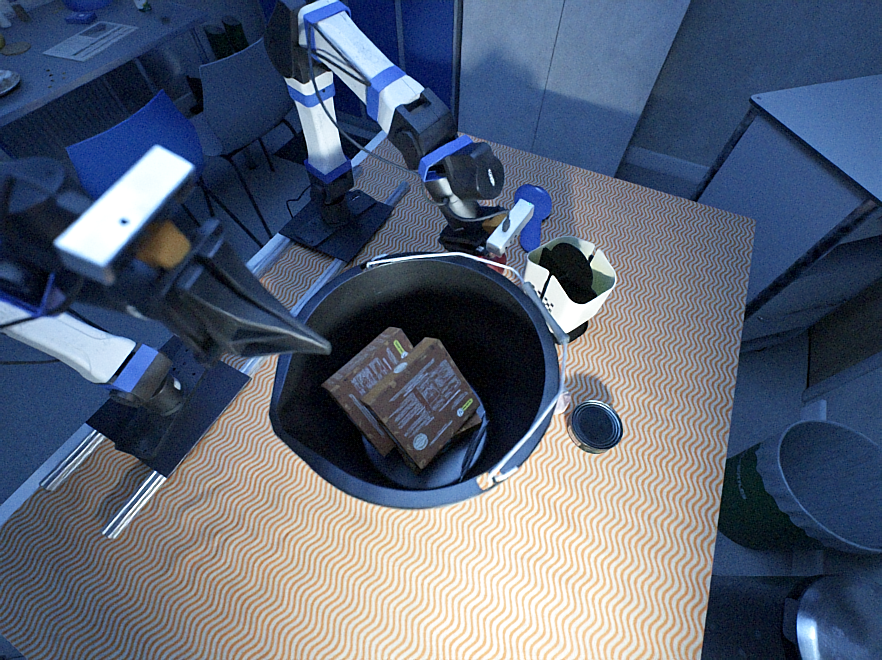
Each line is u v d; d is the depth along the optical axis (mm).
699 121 1963
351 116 2432
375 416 529
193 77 2442
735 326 804
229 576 579
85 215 221
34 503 634
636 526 611
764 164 1037
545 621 549
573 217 976
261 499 635
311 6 522
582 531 608
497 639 539
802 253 993
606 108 1656
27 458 1400
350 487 395
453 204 594
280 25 540
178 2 2279
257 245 1942
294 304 840
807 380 1543
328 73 641
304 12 518
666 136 2085
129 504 616
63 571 584
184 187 261
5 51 1478
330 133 718
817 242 951
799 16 1542
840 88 1043
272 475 655
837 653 710
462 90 1904
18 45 1503
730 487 1169
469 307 599
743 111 1849
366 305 587
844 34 1521
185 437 663
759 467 1061
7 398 1522
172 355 746
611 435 657
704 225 958
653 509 624
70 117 1983
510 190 1031
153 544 602
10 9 1732
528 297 519
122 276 299
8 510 631
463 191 542
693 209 988
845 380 1338
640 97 1566
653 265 892
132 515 616
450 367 565
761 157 1041
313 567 585
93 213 224
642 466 659
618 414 707
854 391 1298
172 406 670
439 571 581
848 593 761
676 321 812
